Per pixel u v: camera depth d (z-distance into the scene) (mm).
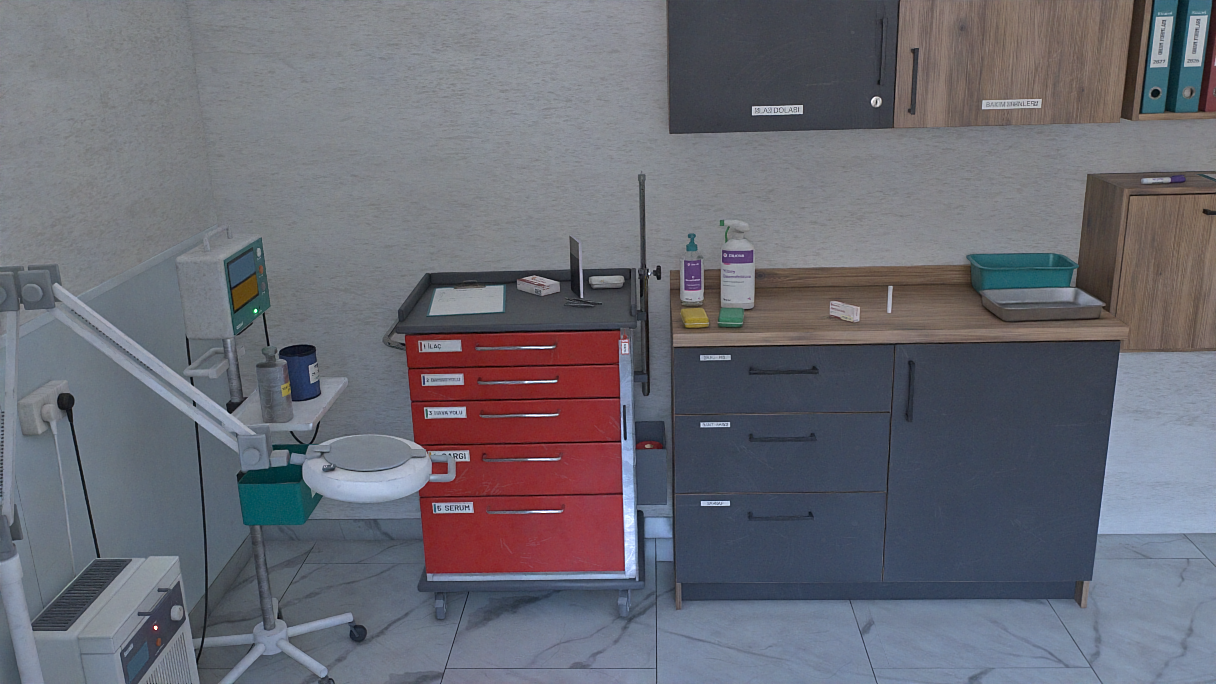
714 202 3389
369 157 3391
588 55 3269
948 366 3011
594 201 3404
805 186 3362
